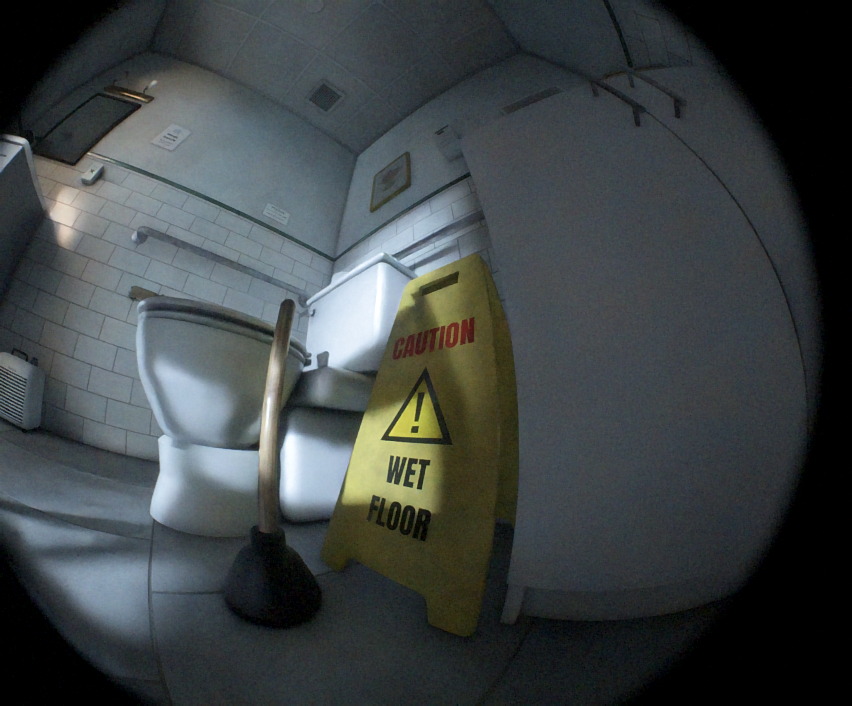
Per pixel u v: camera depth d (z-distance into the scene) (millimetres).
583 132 199
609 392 158
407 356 453
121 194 533
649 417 123
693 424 87
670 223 120
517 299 249
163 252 726
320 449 534
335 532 331
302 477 481
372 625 159
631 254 158
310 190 1420
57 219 273
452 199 874
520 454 203
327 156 1610
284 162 1286
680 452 90
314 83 1163
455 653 104
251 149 1099
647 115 109
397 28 731
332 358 738
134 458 509
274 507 234
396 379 440
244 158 1061
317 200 1452
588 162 196
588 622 82
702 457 70
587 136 194
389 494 315
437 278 517
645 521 91
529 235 252
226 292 945
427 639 132
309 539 388
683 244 110
